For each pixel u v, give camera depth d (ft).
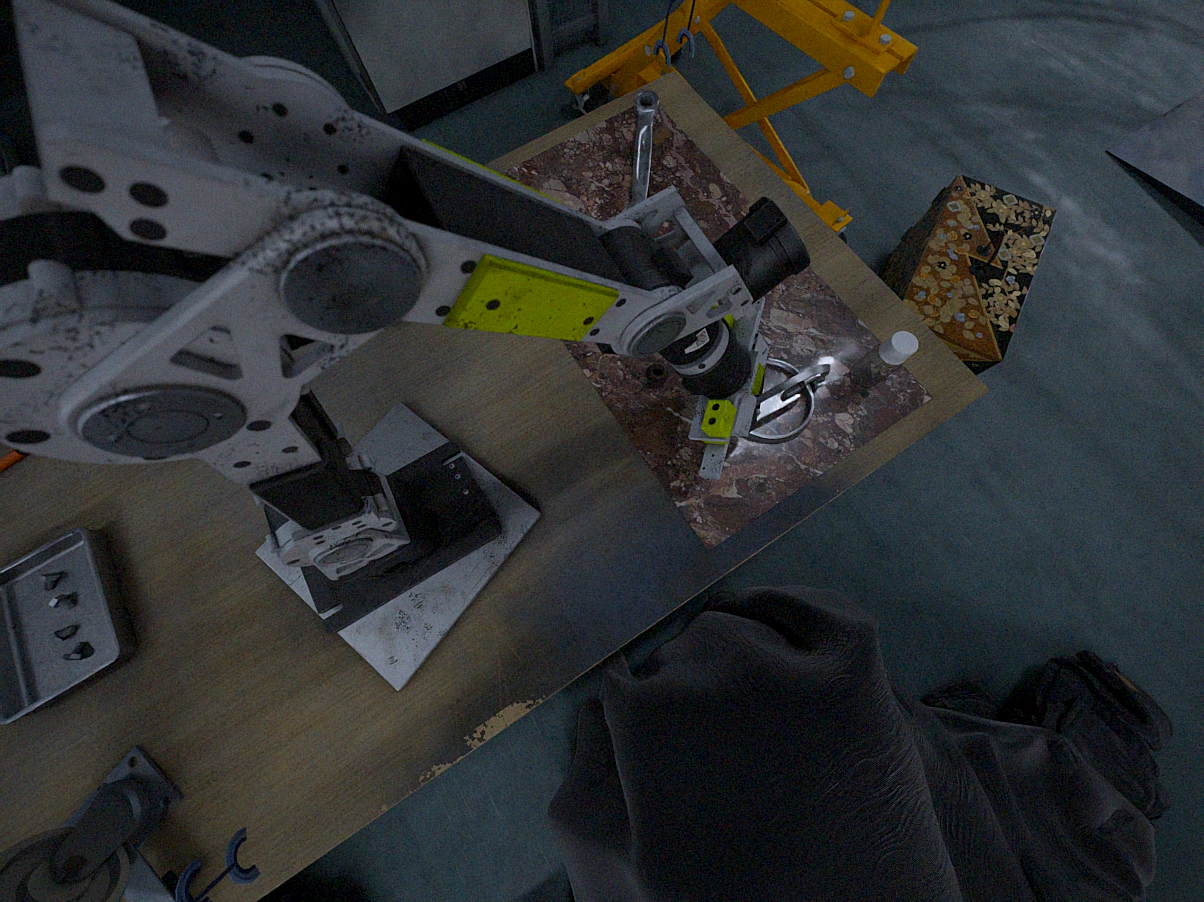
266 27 5.568
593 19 5.047
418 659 1.521
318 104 0.490
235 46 5.482
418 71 4.563
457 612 1.562
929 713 2.378
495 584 1.621
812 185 4.639
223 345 0.480
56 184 0.321
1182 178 4.447
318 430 0.866
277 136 0.498
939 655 3.343
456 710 1.507
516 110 5.052
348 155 0.549
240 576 1.653
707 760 1.679
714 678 1.919
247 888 1.380
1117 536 3.556
